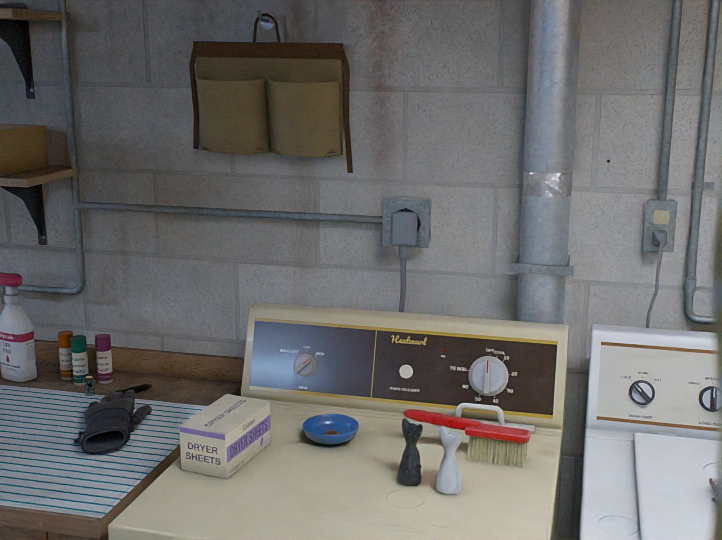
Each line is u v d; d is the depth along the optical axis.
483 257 2.047
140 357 2.298
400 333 1.933
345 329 1.961
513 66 1.939
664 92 1.880
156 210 2.187
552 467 1.679
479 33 1.941
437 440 1.791
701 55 1.845
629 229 1.956
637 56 1.875
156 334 2.301
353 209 2.097
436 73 1.982
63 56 2.156
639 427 1.824
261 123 2.071
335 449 1.749
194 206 2.194
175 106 2.149
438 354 1.910
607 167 1.938
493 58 1.946
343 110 2.051
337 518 1.495
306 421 1.803
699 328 1.966
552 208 1.878
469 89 1.975
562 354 1.855
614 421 1.836
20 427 1.982
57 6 2.165
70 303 2.340
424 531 1.456
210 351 2.271
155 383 2.242
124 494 1.689
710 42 1.817
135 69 2.152
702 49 1.842
